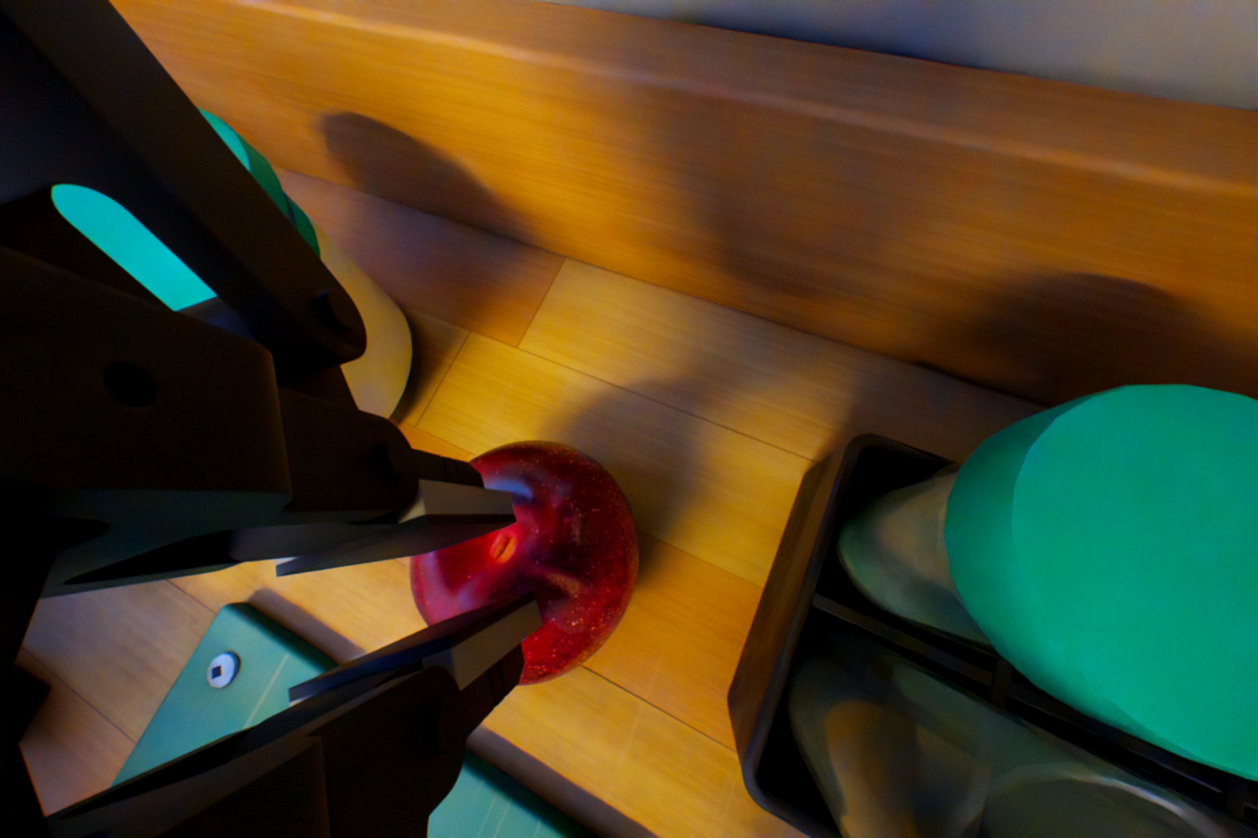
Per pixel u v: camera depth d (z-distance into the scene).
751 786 0.082
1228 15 0.067
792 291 0.136
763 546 0.135
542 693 0.132
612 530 0.105
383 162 0.169
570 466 0.110
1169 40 0.072
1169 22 0.070
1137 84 0.078
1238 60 0.071
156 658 0.151
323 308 0.050
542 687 0.132
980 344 0.123
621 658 0.131
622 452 0.150
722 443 0.147
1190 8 0.068
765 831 0.115
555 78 0.101
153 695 0.147
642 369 0.158
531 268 0.178
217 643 0.142
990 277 0.101
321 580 0.151
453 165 0.151
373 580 0.149
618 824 0.120
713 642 0.129
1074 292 0.096
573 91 0.102
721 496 0.142
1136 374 0.109
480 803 0.119
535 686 0.132
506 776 0.125
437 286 0.182
